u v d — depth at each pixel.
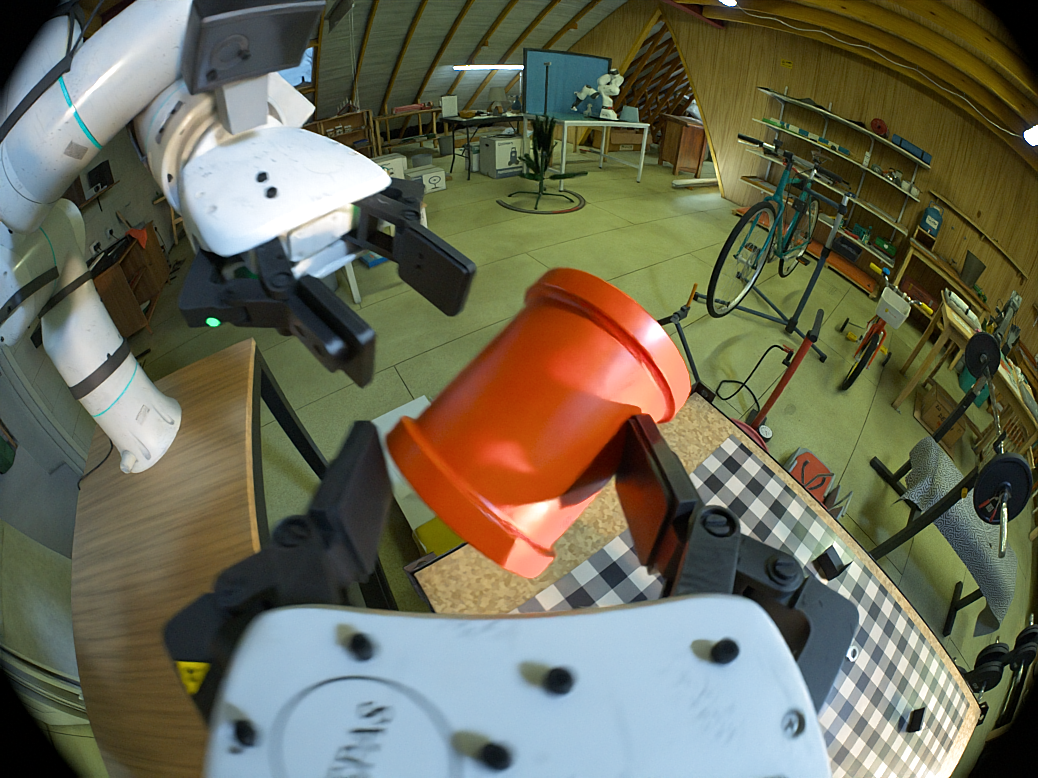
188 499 0.345
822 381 1.742
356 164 0.156
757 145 1.372
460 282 0.153
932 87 0.931
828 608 0.055
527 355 0.113
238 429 0.433
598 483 0.117
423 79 4.556
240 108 0.116
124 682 0.135
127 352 0.326
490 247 2.629
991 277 1.387
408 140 5.075
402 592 1.029
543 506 0.106
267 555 0.069
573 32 4.142
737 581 0.069
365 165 0.159
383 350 1.823
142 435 0.353
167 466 0.373
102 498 0.304
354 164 0.156
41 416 0.717
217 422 0.438
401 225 0.158
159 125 0.115
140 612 0.217
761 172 3.468
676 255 2.679
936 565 0.853
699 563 0.066
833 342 2.019
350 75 3.670
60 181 0.072
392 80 4.154
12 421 0.590
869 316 2.345
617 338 0.111
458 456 0.104
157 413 0.384
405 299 2.145
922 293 2.040
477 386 0.114
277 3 0.076
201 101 0.113
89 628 0.155
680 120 4.090
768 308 2.237
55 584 0.337
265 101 0.126
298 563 0.063
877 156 2.122
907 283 2.162
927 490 0.767
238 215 0.113
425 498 0.097
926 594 0.776
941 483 0.738
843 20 1.084
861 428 1.492
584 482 0.111
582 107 3.789
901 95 1.458
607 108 3.256
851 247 1.508
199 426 0.429
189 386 0.486
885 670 0.189
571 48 4.631
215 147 0.127
